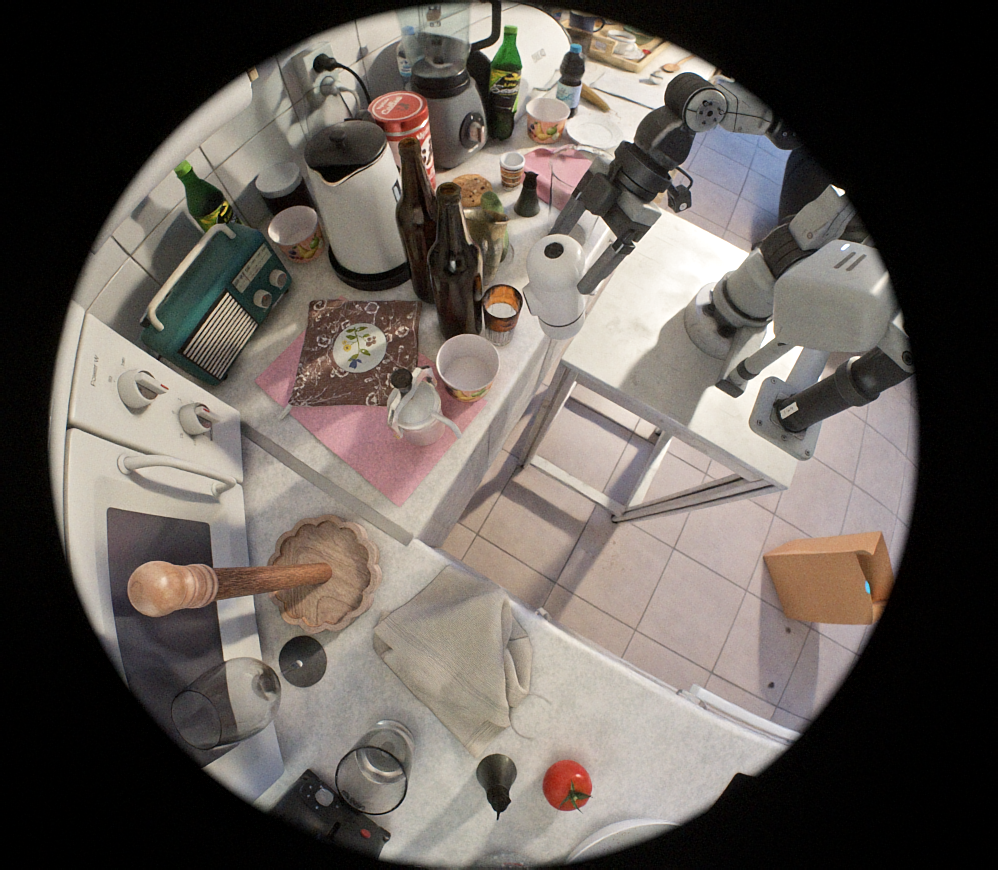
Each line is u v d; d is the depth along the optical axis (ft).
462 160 2.426
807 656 4.140
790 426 0.955
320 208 1.759
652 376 2.114
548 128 2.422
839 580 3.418
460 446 1.892
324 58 1.814
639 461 4.898
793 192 4.827
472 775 1.465
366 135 1.553
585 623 4.329
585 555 4.556
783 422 0.967
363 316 2.066
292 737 1.497
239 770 1.128
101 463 0.975
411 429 1.601
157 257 1.837
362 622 1.652
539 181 2.364
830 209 1.253
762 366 1.594
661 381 2.105
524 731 1.521
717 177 6.514
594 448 4.947
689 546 4.579
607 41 2.733
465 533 4.628
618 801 1.420
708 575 4.473
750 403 2.070
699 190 6.381
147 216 1.650
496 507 4.721
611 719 1.531
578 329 1.604
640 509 3.788
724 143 6.872
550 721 1.533
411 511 1.798
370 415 1.929
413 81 2.057
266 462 1.864
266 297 1.928
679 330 2.204
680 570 4.496
